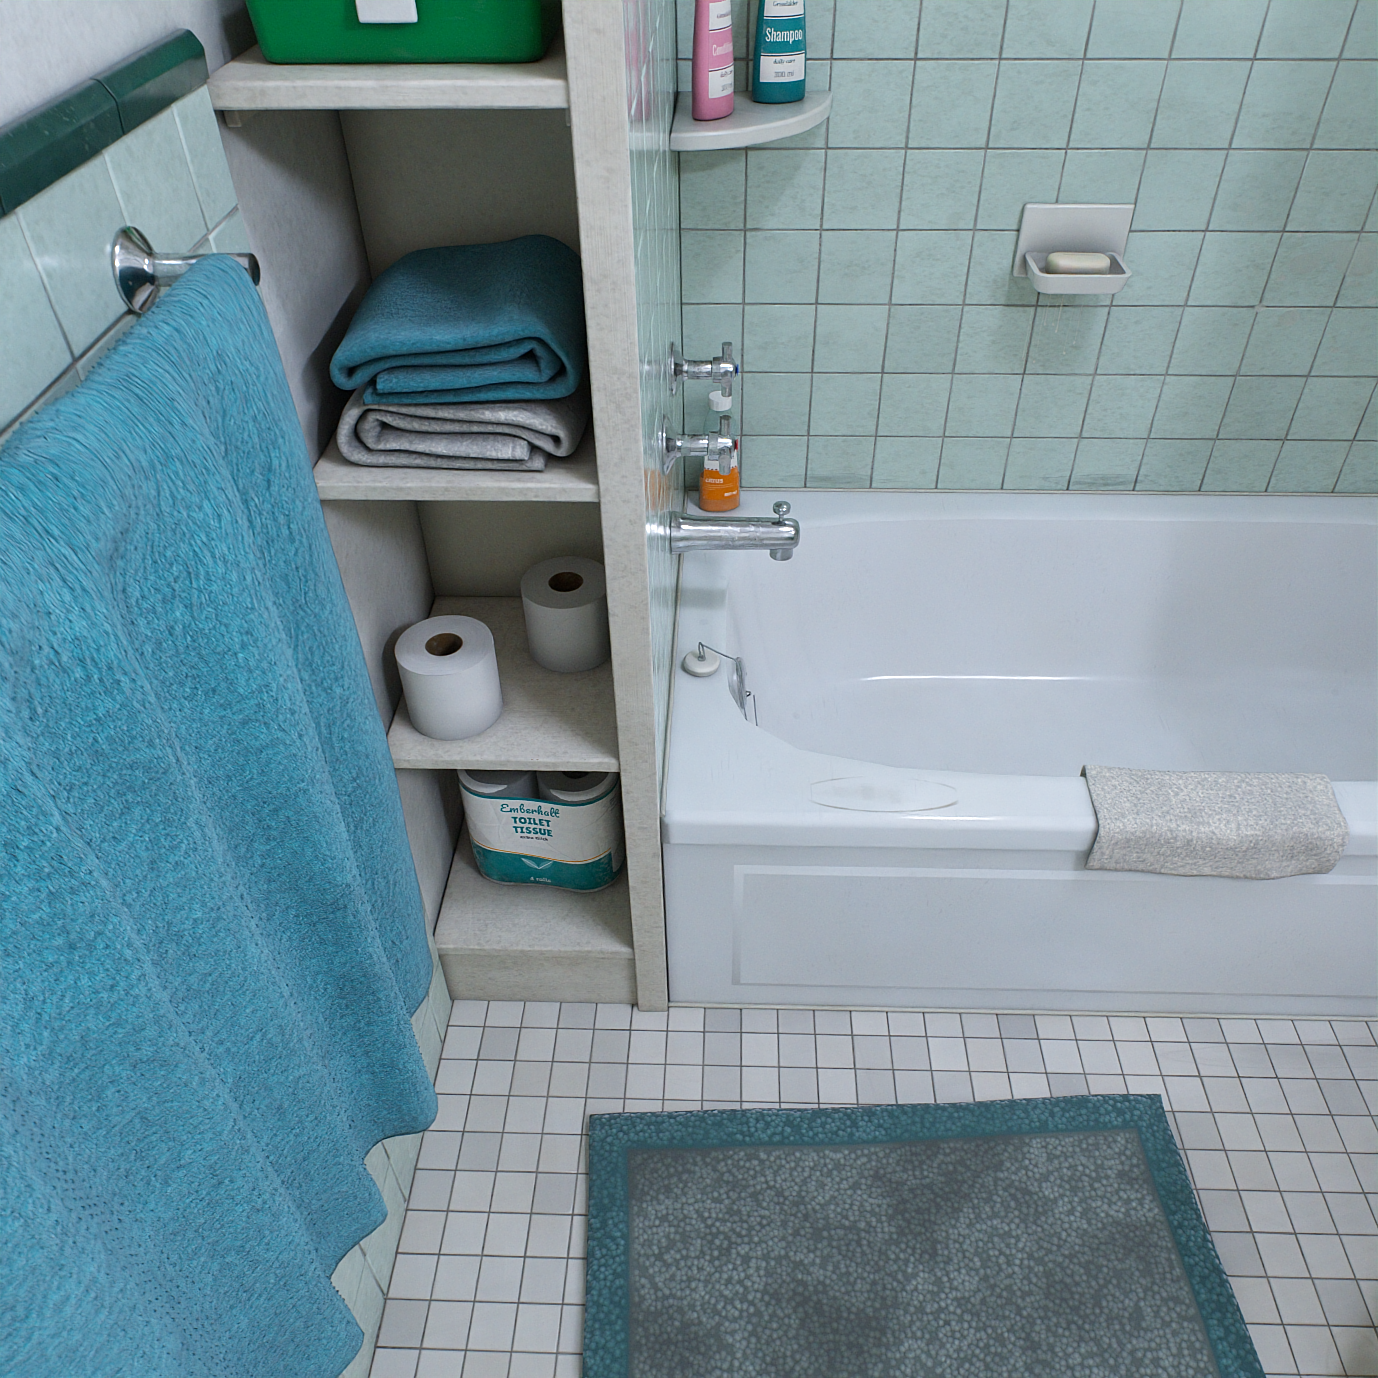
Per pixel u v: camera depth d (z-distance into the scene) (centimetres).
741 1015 159.7
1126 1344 125.8
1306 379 175.8
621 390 97.5
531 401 104.2
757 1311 128.8
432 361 99.9
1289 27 144.3
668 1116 146.1
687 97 148.3
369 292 112.3
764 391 179.8
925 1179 140.3
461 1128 147.1
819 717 195.6
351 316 117.9
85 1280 49.9
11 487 49.0
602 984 158.1
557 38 92.9
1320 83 148.4
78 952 50.9
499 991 160.0
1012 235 162.6
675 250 152.5
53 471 51.0
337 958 85.7
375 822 96.5
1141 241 162.5
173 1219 63.9
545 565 139.8
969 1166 141.4
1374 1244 134.8
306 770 74.7
